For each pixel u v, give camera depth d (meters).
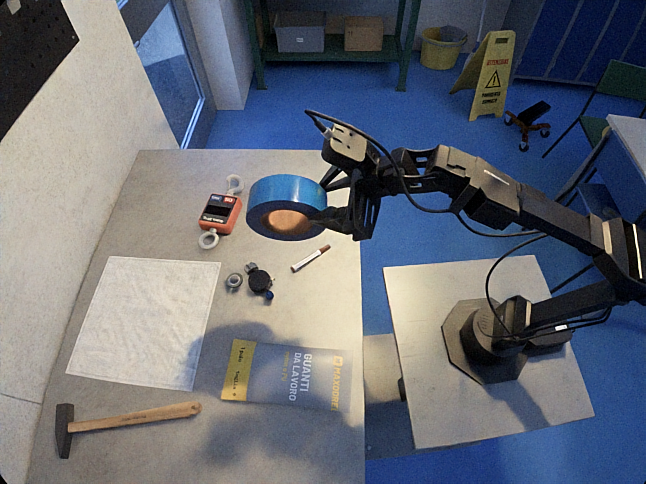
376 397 1.515
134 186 1.019
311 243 0.907
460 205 0.405
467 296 0.853
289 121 2.516
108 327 0.785
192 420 0.682
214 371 0.736
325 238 0.915
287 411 0.694
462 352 0.771
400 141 2.397
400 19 2.697
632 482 1.252
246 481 0.624
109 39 0.961
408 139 2.407
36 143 0.726
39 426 0.660
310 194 0.514
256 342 0.760
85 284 0.846
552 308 0.584
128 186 1.019
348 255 0.887
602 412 1.449
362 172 0.430
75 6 0.791
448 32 2.775
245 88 2.617
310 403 0.688
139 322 0.793
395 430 1.441
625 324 1.673
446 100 2.647
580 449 1.371
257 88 2.729
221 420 0.683
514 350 0.700
